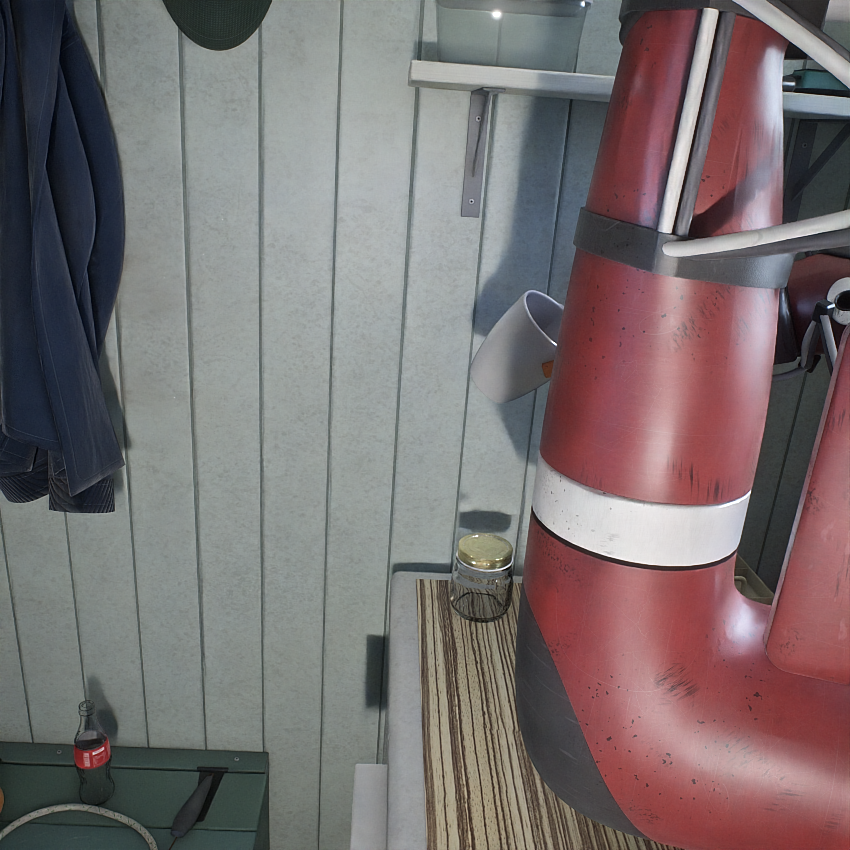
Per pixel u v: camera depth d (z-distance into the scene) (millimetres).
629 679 386
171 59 964
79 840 1155
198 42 954
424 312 1087
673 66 311
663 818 396
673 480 357
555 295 1084
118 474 1157
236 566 1218
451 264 1065
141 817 1201
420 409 1137
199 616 1249
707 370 343
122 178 1012
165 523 1188
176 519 1186
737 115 314
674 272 323
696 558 373
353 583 1236
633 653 383
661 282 334
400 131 1003
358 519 1196
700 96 301
